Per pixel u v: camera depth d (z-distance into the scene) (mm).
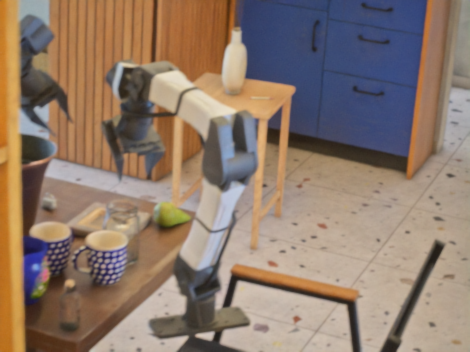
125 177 4797
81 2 4621
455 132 5636
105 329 2191
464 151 5379
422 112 4923
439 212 4653
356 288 3961
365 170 5055
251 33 5096
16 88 1331
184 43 4742
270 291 3901
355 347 2579
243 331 3627
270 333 3626
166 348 3495
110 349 3466
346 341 3605
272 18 5027
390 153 5063
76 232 2517
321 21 4931
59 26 4714
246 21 5087
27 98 2170
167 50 4601
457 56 6340
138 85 2092
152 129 2268
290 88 4290
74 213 2636
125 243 2284
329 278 4023
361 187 4860
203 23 4881
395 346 1973
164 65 2107
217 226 2053
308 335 3628
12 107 1332
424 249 4302
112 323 2216
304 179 4906
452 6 5036
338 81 4991
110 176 4797
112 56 4645
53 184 2792
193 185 4448
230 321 2179
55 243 2284
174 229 2588
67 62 4753
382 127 4973
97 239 2330
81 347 2102
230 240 4272
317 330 3662
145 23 4523
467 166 5188
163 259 2439
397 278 4054
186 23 4717
